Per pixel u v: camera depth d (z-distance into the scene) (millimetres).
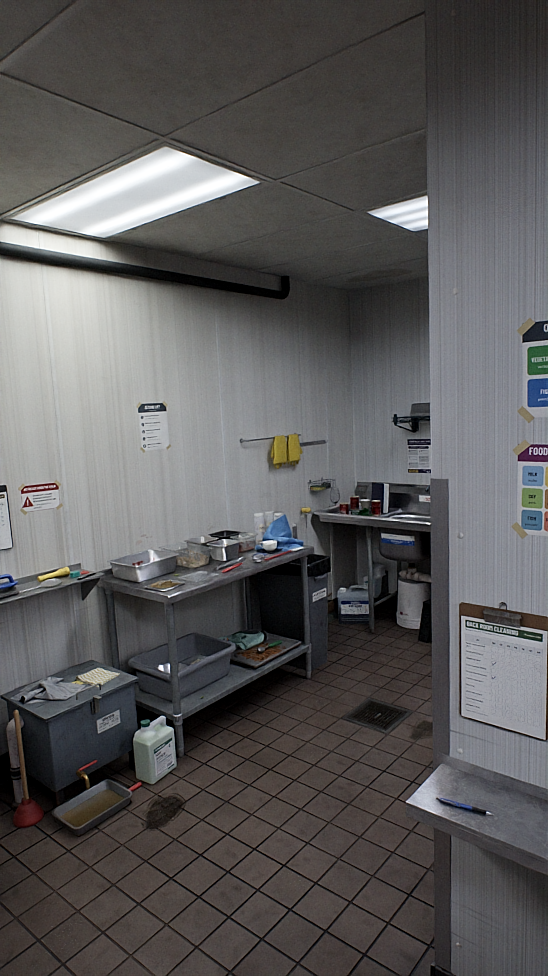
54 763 2776
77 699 2886
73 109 1921
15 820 2753
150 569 3365
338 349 5177
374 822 2678
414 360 4959
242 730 3492
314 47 1648
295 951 2053
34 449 3137
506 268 1424
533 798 1546
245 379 4319
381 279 4834
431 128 1487
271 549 3873
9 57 1616
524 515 1476
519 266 1405
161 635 3856
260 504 4516
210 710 3743
